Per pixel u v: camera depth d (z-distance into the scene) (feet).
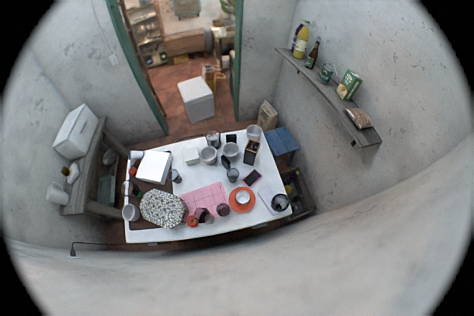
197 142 2.822
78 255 1.343
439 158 0.626
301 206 5.007
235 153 2.664
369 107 1.849
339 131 2.859
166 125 6.260
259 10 2.457
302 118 4.280
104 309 0.218
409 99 0.971
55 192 1.761
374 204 1.250
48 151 1.873
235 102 5.956
